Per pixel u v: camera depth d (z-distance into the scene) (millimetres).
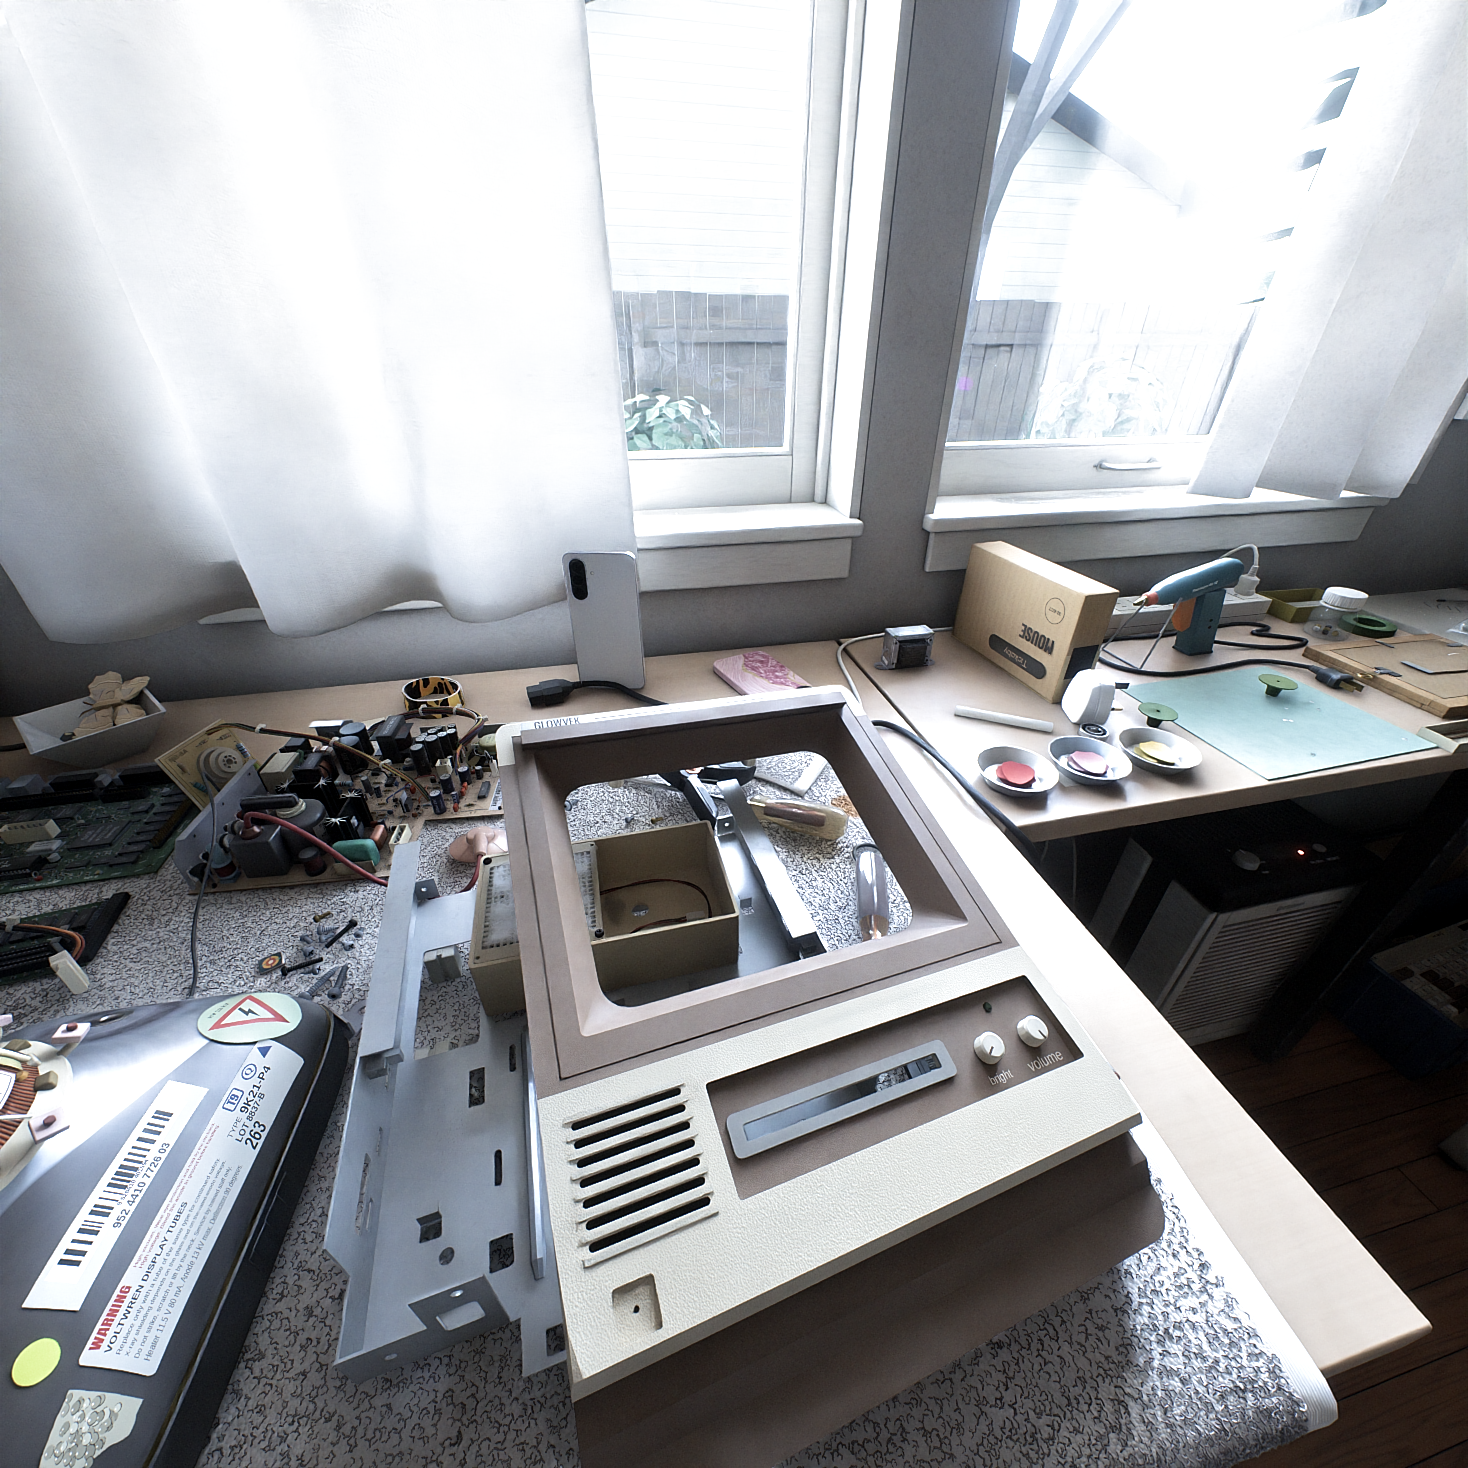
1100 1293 272
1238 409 755
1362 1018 1148
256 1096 276
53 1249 210
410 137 453
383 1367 232
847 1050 279
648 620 806
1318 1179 962
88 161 422
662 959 366
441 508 580
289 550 570
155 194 437
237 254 485
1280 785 596
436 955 390
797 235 715
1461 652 811
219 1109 263
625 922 408
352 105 435
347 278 532
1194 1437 237
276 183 500
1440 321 734
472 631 762
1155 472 979
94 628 585
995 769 606
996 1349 256
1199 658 823
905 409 740
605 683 728
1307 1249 290
